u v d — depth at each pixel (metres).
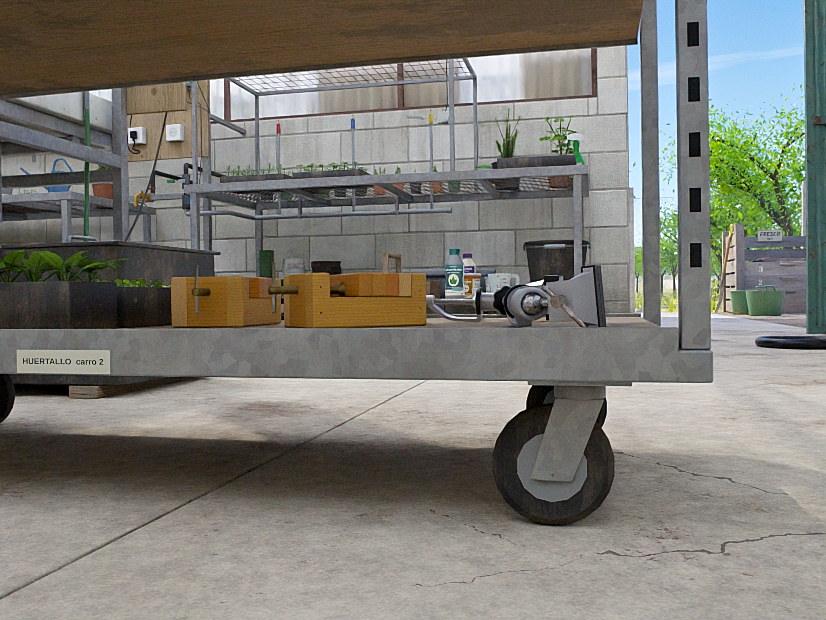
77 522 0.824
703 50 0.696
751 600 0.591
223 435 1.352
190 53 1.286
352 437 1.319
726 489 0.931
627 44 1.246
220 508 0.878
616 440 1.259
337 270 4.297
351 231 4.499
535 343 0.735
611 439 1.269
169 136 4.131
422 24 1.166
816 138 4.092
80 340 0.847
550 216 4.240
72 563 0.694
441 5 1.090
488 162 4.310
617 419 1.472
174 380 2.219
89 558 0.708
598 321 0.760
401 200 4.339
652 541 0.740
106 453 1.200
